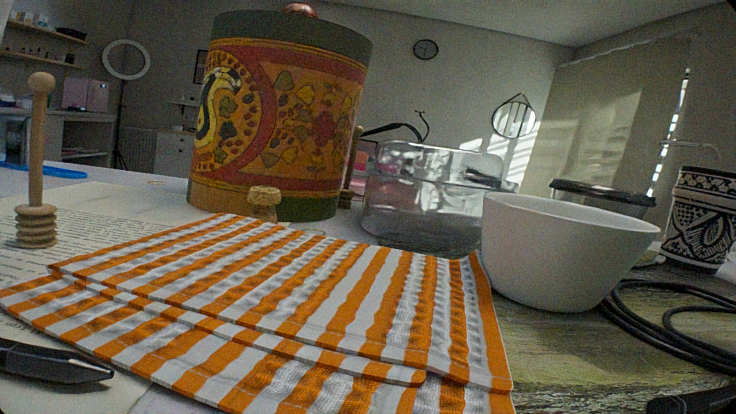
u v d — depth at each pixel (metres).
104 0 3.015
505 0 2.863
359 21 3.614
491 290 0.218
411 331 0.140
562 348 0.156
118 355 0.104
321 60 0.276
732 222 0.306
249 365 0.113
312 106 0.285
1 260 0.155
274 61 0.267
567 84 3.488
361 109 3.856
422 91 3.827
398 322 0.146
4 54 2.082
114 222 0.240
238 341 0.123
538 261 0.180
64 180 0.341
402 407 0.102
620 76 2.766
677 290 0.263
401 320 0.148
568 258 0.172
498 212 0.194
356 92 0.316
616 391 0.125
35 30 2.265
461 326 0.155
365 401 0.104
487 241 0.209
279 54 0.266
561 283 0.179
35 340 0.107
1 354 0.085
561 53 3.755
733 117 1.890
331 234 0.294
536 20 3.179
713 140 2.029
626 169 2.532
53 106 2.811
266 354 0.120
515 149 4.026
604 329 0.180
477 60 3.756
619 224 0.219
